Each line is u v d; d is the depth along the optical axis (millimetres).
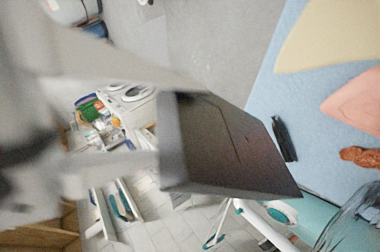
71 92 3076
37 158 56
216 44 1015
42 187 61
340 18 142
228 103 128
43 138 59
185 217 1306
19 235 1022
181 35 1231
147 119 1608
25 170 53
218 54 1044
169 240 1219
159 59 1686
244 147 103
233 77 1044
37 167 58
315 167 237
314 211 259
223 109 116
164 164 82
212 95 118
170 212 1379
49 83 2783
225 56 1008
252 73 920
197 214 1292
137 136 1623
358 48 143
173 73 74
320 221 250
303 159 246
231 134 102
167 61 1579
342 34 146
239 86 1043
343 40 147
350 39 144
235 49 927
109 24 2339
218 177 71
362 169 190
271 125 260
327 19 149
